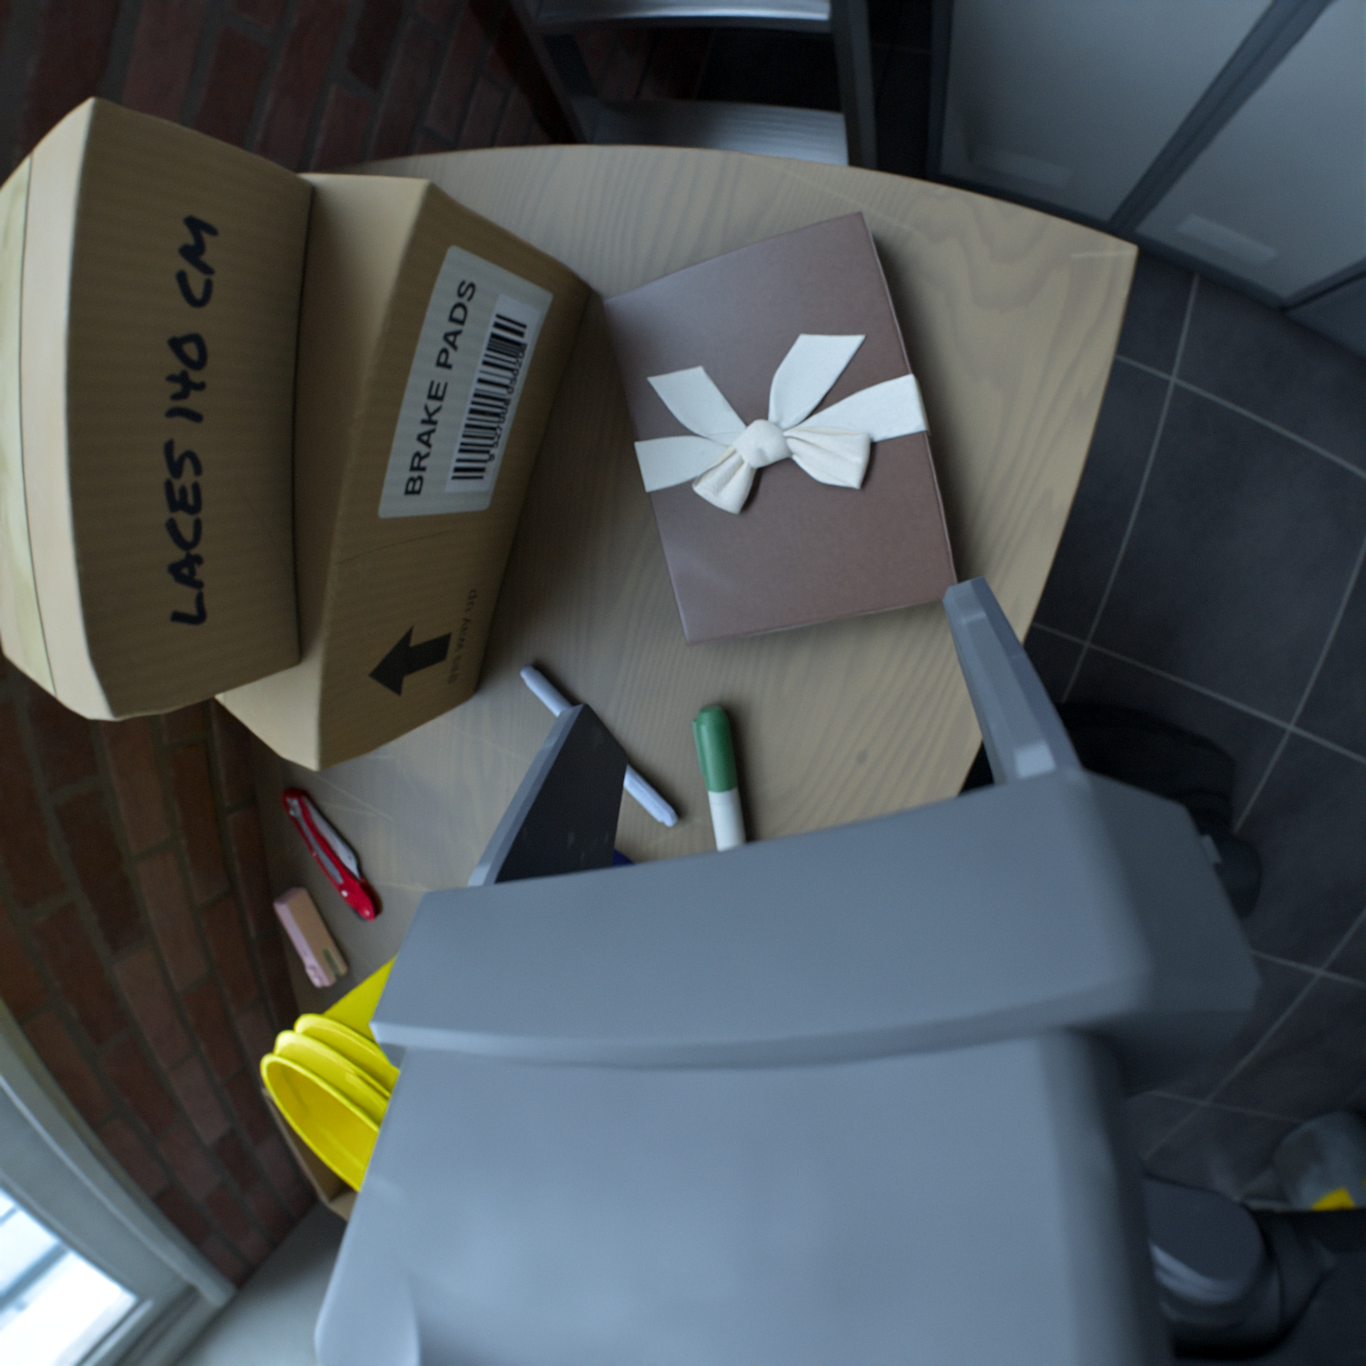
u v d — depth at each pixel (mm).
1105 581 934
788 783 340
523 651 373
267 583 218
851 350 249
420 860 461
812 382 258
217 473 183
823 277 244
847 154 549
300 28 307
